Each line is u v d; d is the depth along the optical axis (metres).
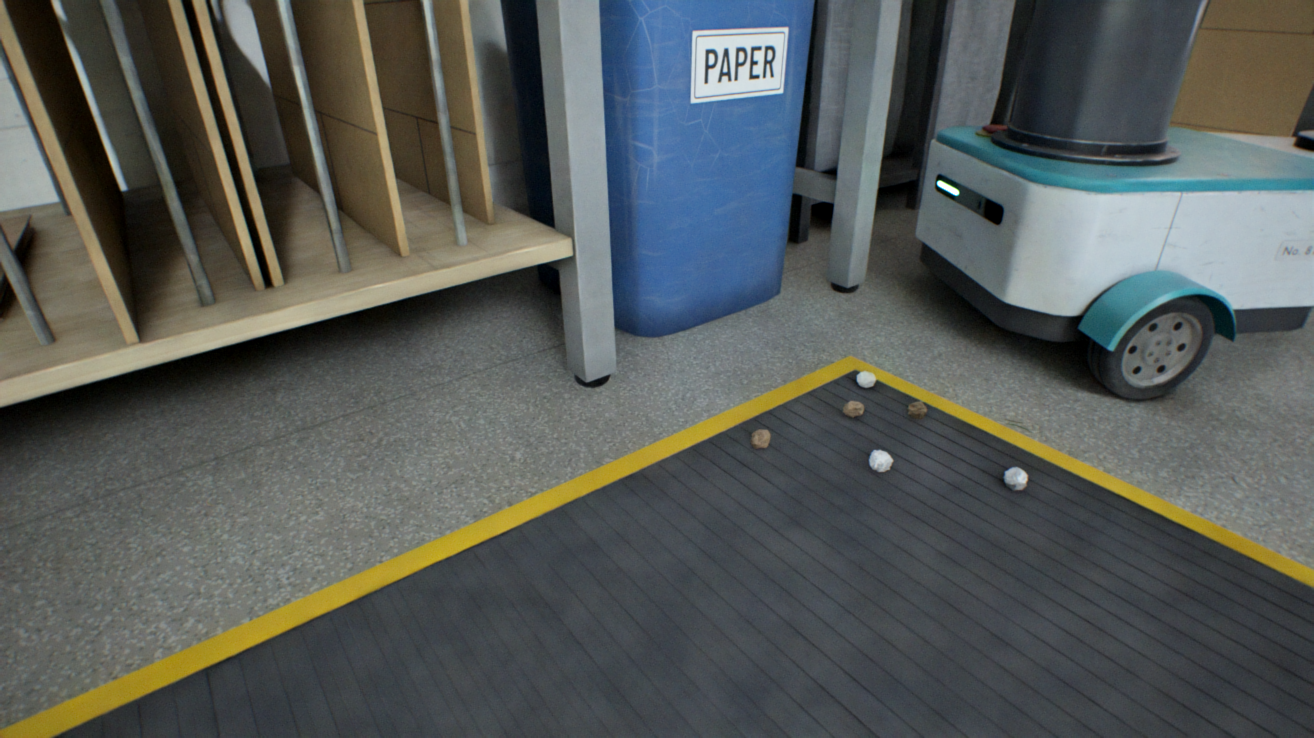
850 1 1.047
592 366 0.719
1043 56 0.694
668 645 0.437
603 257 0.672
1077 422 0.661
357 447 0.648
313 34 0.626
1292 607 0.445
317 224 0.714
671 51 0.670
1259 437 0.631
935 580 0.481
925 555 0.502
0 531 0.546
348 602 0.478
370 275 0.572
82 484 0.602
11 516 0.563
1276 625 0.434
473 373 0.773
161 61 0.703
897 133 1.350
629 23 0.652
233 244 0.600
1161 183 0.624
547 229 0.673
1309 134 0.786
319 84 0.664
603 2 0.658
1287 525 0.523
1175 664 0.411
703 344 0.825
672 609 0.464
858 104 0.832
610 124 0.721
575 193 0.624
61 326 0.496
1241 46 1.305
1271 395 0.698
